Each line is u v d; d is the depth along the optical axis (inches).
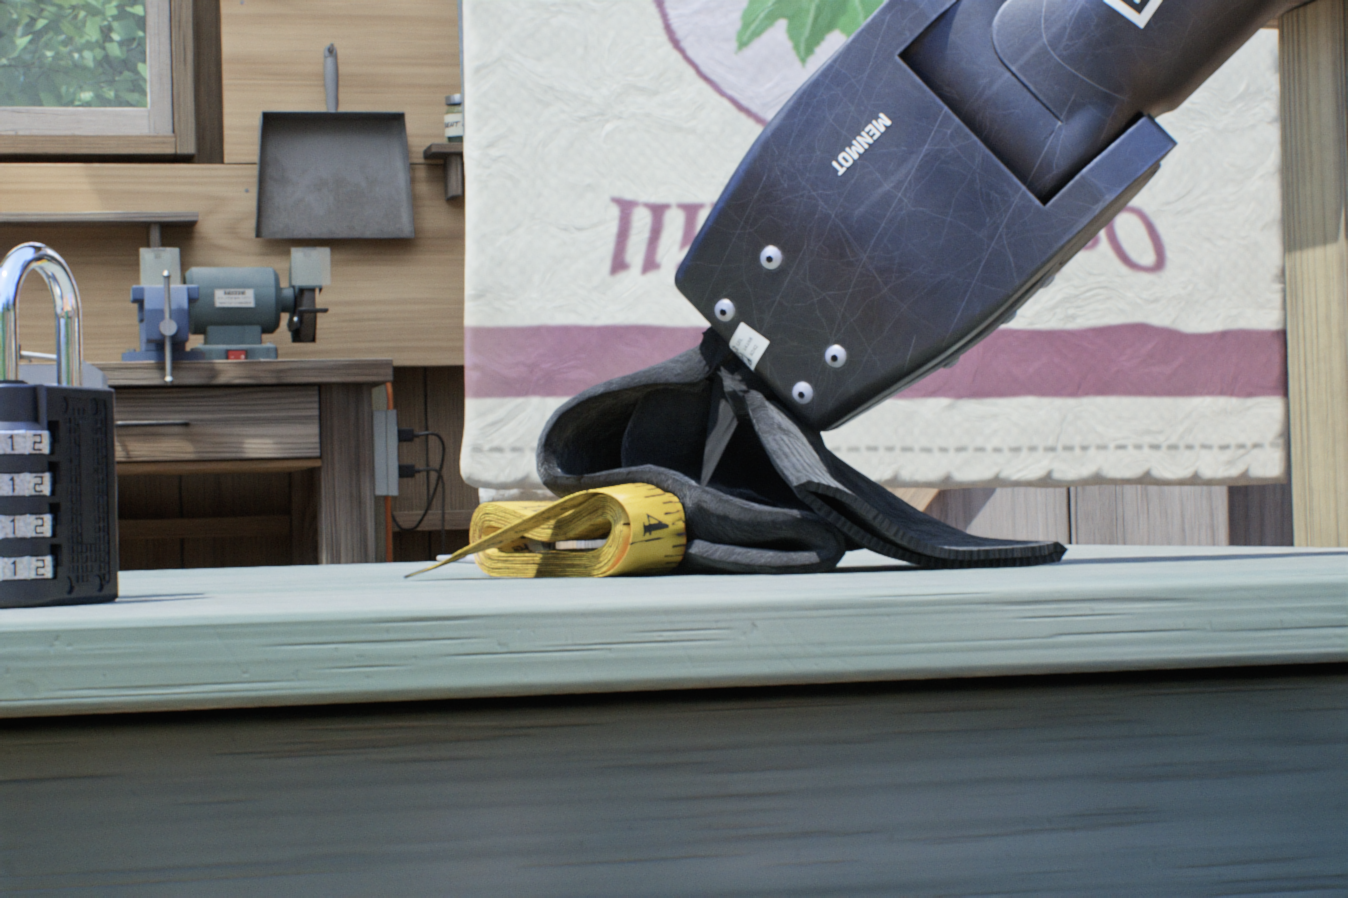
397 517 222.30
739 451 33.63
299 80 220.75
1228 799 26.48
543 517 32.37
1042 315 62.42
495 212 59.93
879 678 24.79
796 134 31.40
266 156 218.93
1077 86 31.10
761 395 32.09
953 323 31.14
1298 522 52.38
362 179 220.38
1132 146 31.16
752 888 25.42
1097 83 31.10
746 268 31.71
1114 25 31.04
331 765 24.60
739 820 25.41
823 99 31.35
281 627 23.56
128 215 213.15
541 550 33.12
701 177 60.79
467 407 59.78
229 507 222.85
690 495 31.71
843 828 25.63
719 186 60.86
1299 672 27.02
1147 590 25.31
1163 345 63.07
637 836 25.20
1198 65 31.56
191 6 219.78
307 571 42.04
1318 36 51.22
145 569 221.25
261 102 220.04
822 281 31.44
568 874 25.04
